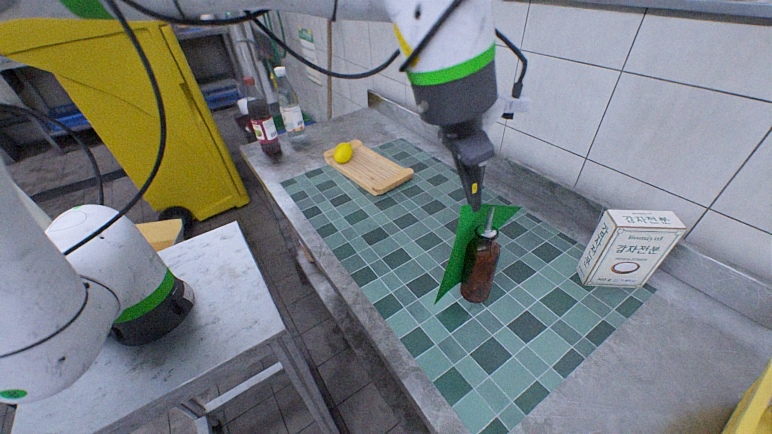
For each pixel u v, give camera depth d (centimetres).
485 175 101.5
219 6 36.6
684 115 59.1
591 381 53.6
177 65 177.5
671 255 67.1
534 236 79.8
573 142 78.7
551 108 79.9
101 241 49.2
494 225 60.8
